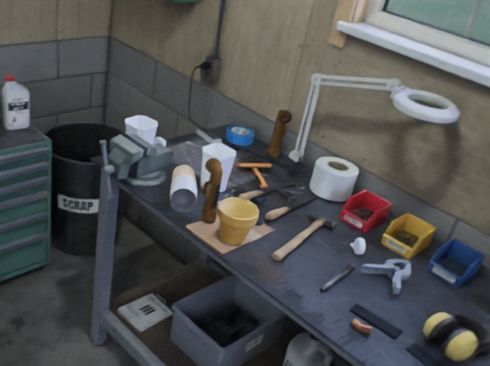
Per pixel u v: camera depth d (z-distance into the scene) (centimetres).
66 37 287.2
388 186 208.9
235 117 254.7
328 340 153.0
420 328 157.1
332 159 215.6
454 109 174.8
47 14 274.5
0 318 255.9
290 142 236.2
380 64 199.0
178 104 279.8
